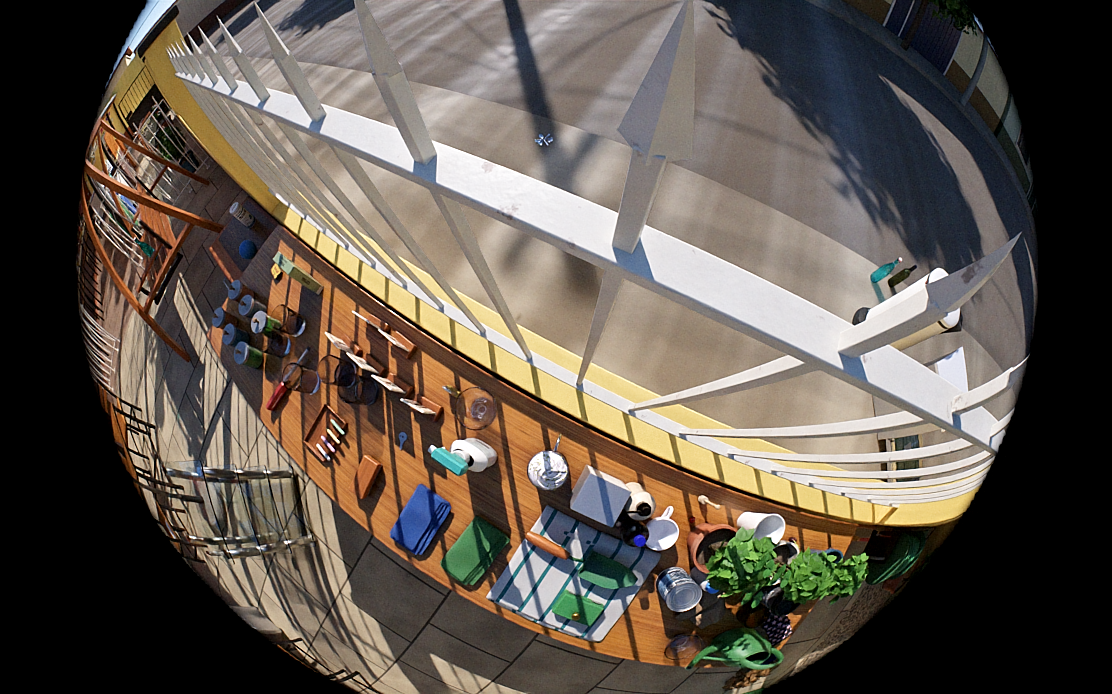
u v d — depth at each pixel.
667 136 0.101
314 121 0.233
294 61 0.185
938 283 0.076
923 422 0.135
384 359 0.886
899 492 0.370
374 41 0.125
